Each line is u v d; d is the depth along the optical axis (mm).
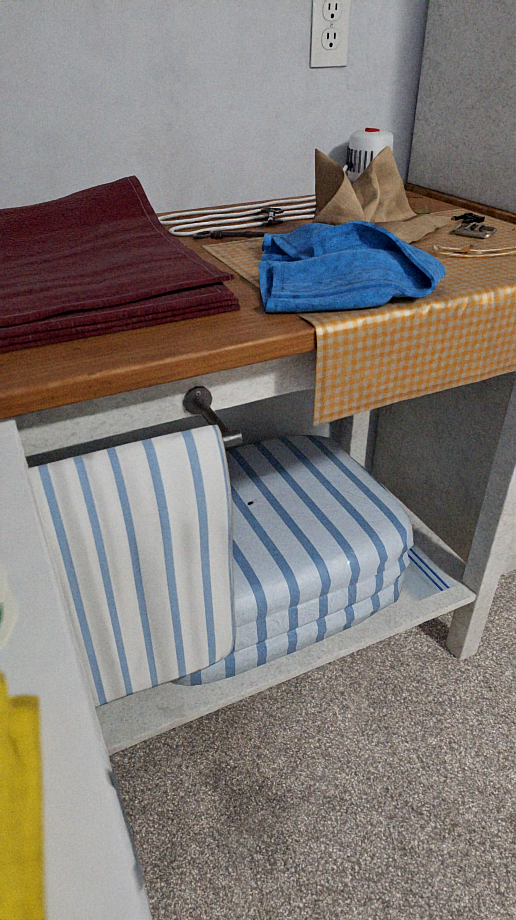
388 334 644
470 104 992
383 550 990
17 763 212
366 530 1009
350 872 921
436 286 698
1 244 762
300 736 1099
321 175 819
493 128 963
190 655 672
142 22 875
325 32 981
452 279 717
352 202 801
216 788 1026
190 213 983
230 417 1310
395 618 1077
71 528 522
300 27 967
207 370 579
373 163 868
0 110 858
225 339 588
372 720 1123
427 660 1228
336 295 635
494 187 990
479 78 963
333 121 1069
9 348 567
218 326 614
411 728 1109
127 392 605
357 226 678
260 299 674
